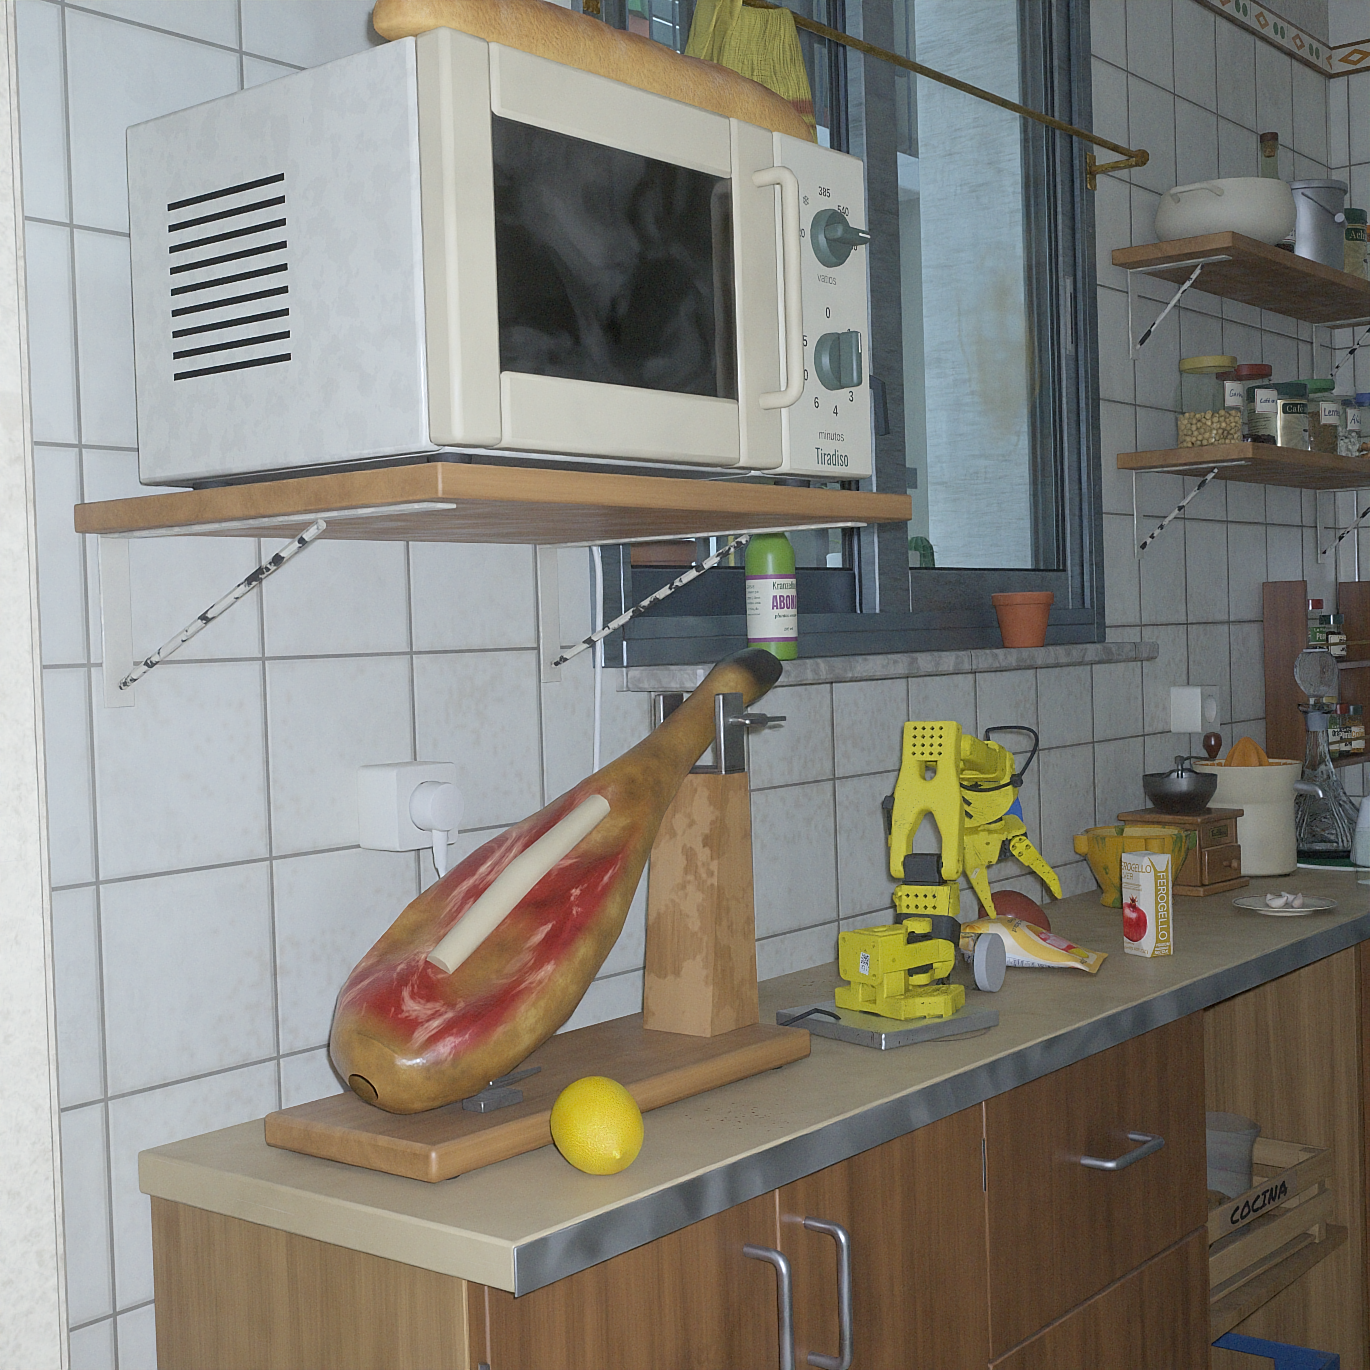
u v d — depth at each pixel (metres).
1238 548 2.848
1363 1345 2.339
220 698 1.386
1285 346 3.000
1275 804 2.507
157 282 1.268
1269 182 2.504
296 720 1.441
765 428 1.331
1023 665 2.124
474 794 1.588
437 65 1.094
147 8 1.341
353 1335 1.201
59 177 1.285
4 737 0.836
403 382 1.123
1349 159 3.147
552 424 1.159
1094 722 2.475
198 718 1.371
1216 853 2.389
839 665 1.836
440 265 1.100
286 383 1.189
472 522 1.305
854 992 1.653
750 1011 1.545
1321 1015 2.353
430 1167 1.202
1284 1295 2.398
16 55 0.855
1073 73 2.426
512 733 1.625
